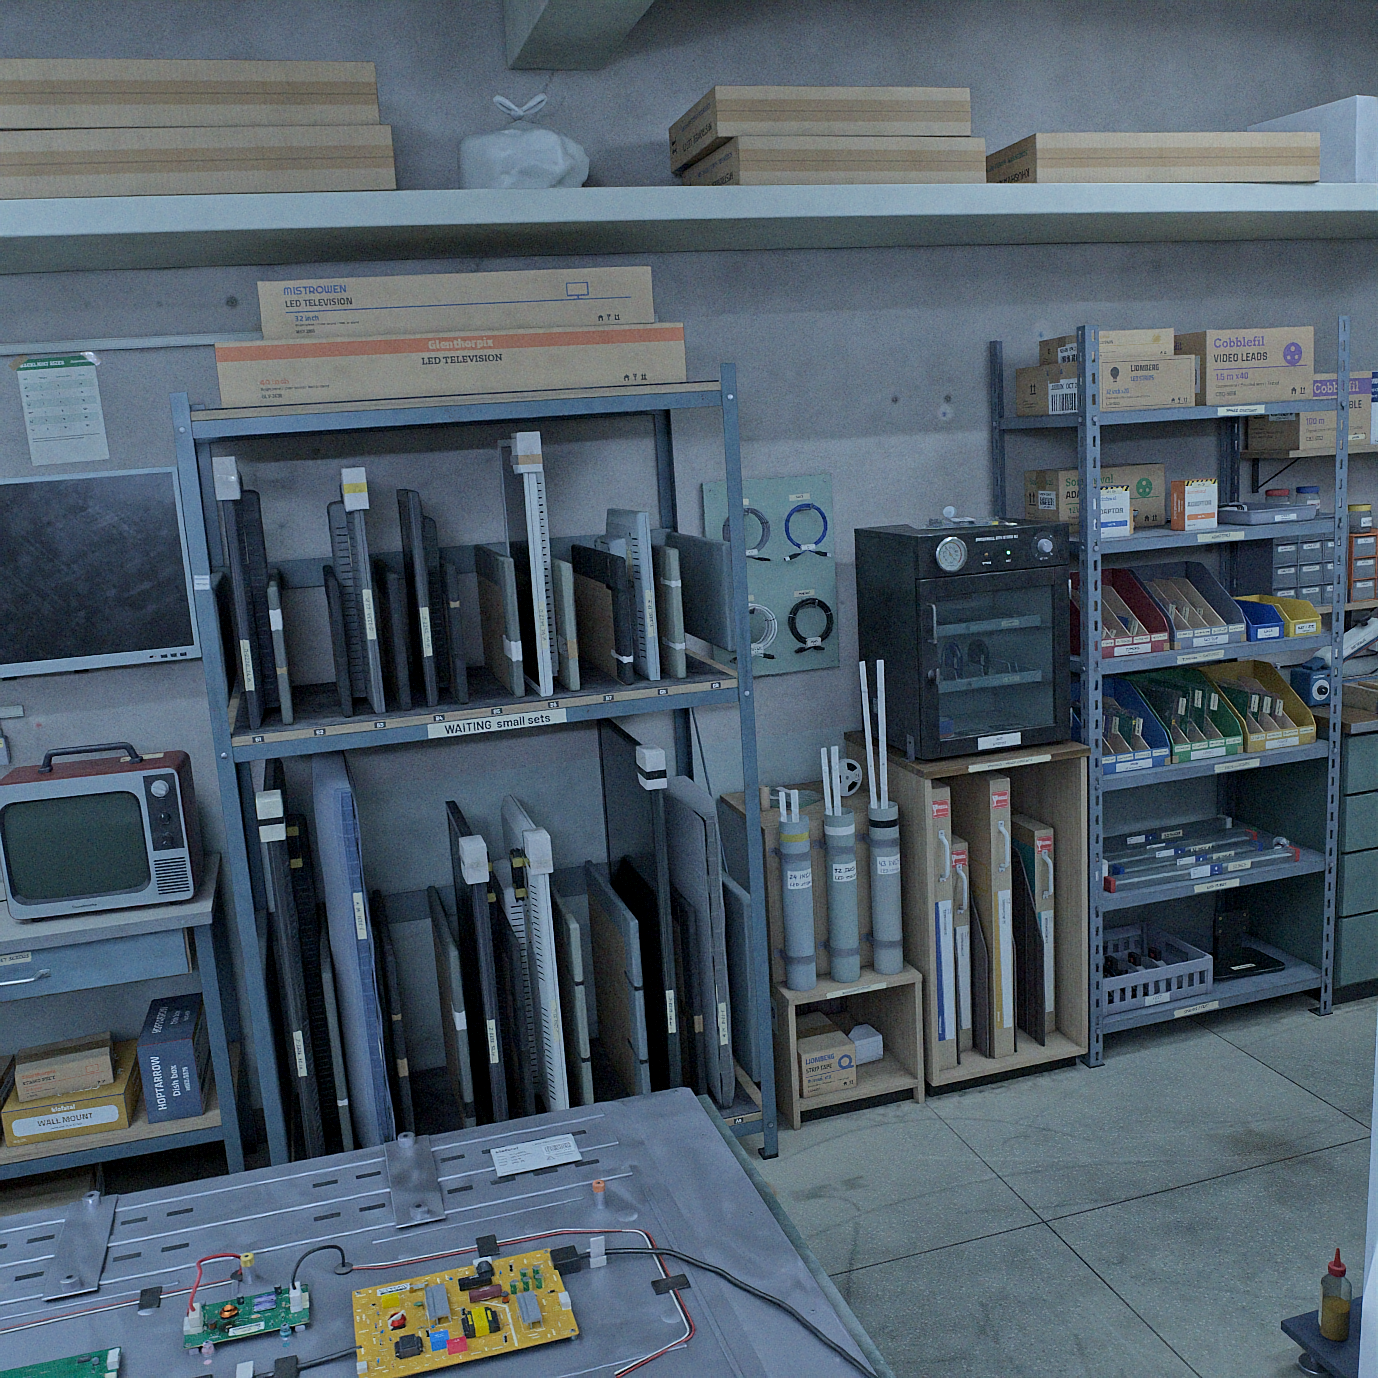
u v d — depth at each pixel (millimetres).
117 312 3044
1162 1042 3683
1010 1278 2712
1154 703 3653
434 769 3424
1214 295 3847
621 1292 1448
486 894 2980
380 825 3407
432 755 3416
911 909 3432
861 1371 1317
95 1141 2910
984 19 3517
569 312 2825
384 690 3133
